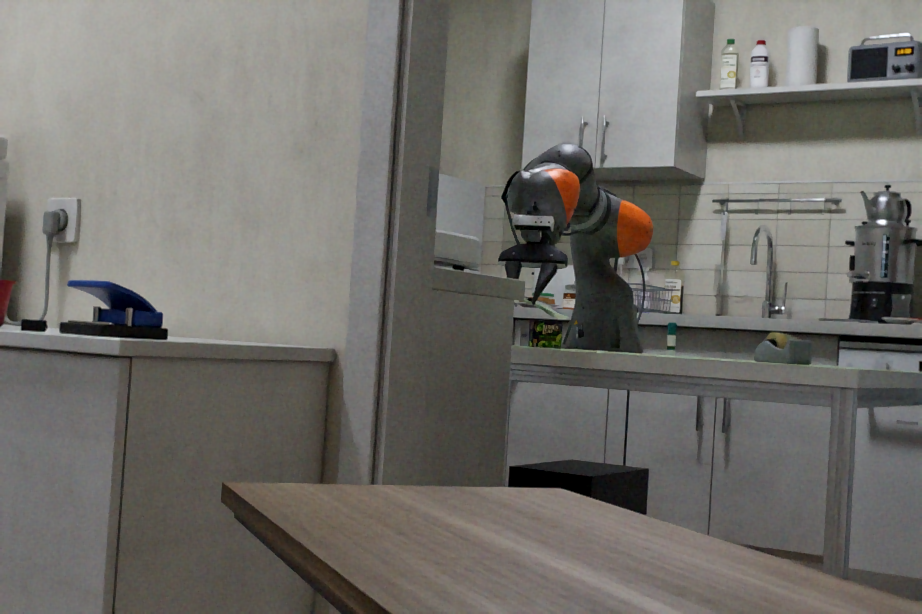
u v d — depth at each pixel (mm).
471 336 2240
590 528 855
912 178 4437
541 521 873
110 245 2210
